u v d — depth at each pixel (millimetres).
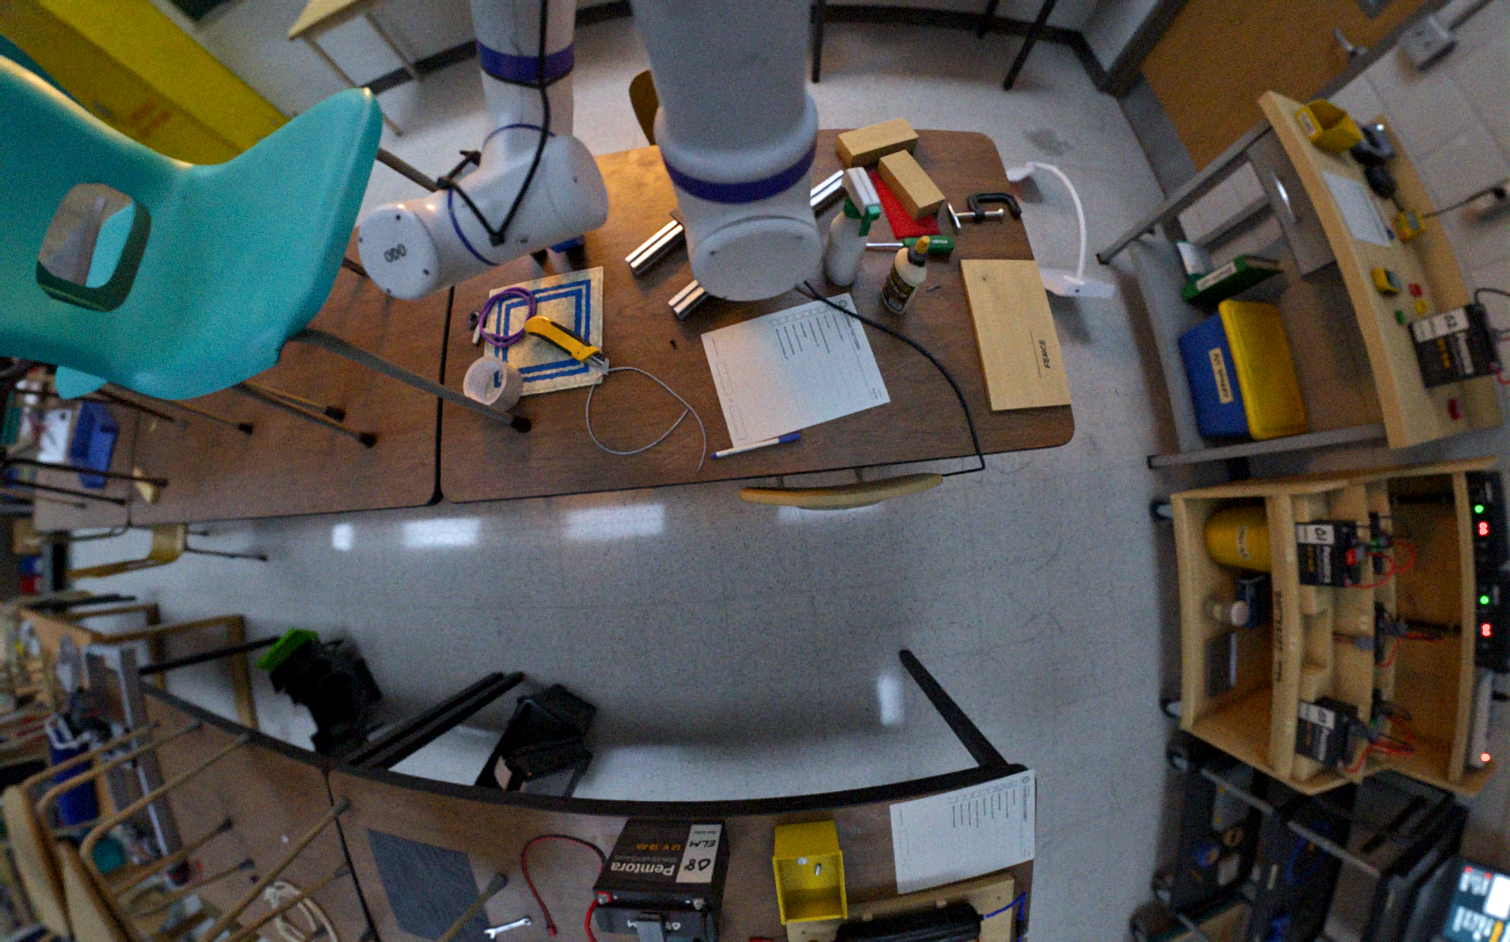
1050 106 1635
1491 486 397
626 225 701
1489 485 401
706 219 370
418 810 550
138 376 236
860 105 1605
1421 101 434
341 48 1328
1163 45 1266
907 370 665
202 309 265
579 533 1352
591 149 1570
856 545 1352
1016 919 529
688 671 1294
